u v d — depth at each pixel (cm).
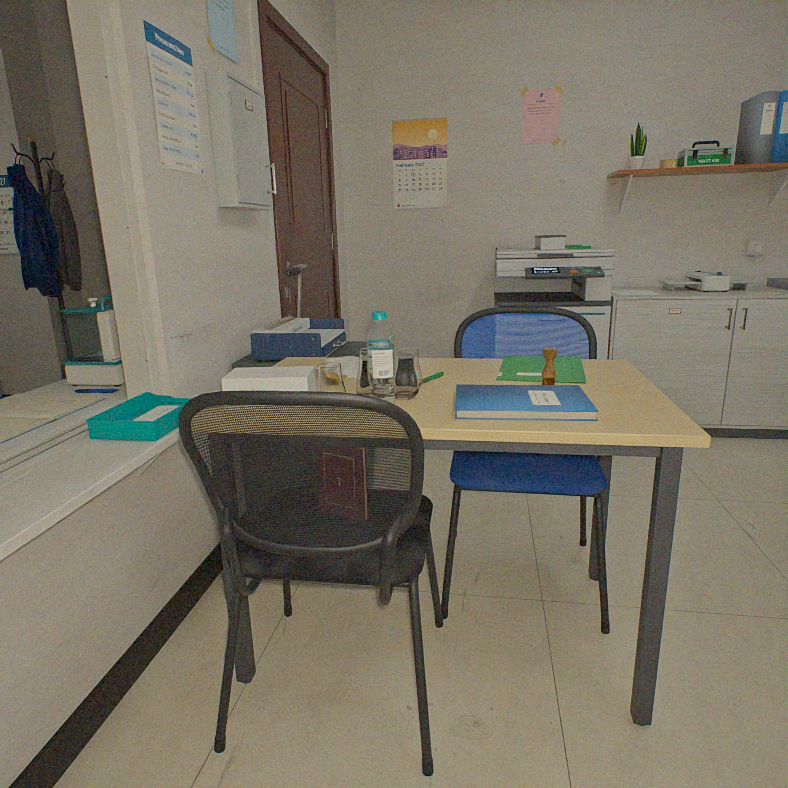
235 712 141.8
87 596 135.0
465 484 164.0
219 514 120.5
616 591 184.8
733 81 318.3
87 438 135.9
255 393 99.1
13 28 354.6
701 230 340.6
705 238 341.4
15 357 402.1
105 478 113.0
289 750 130.9
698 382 308.9
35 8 369.5
